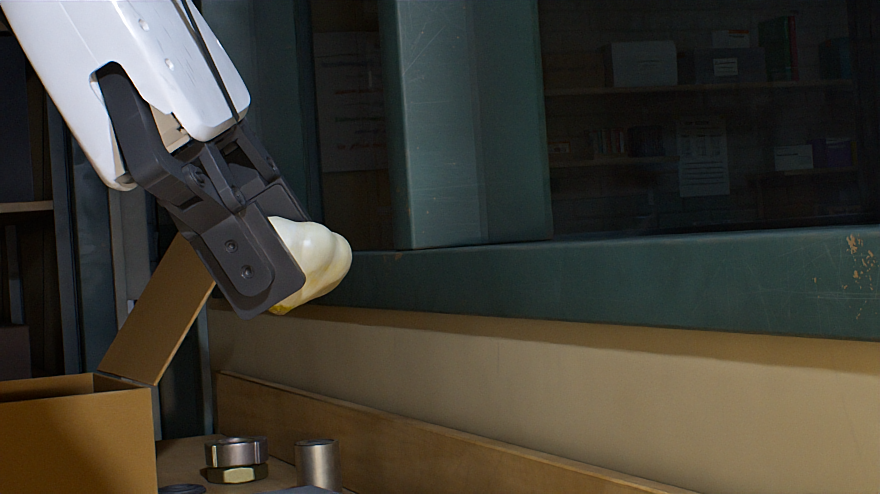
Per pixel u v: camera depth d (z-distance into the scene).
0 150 3.001
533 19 1.197
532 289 0.954
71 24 0.613
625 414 0.866
